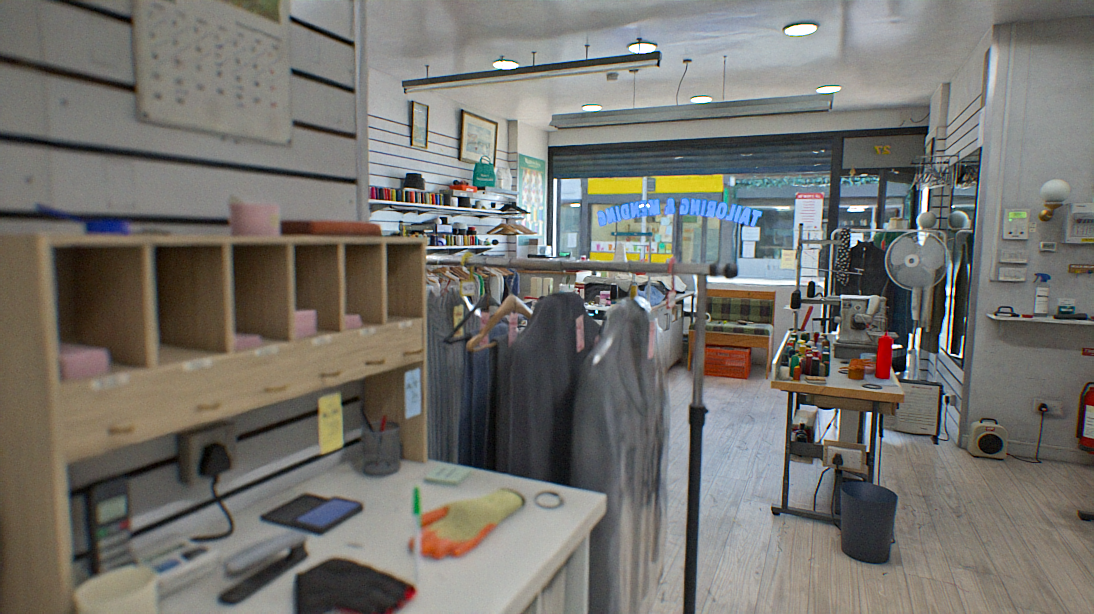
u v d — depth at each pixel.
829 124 6.715
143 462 0.974
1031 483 3.597
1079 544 2.874
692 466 1.453
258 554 0.874
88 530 0.819
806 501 3.304
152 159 0.975
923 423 4.303
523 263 1.598
